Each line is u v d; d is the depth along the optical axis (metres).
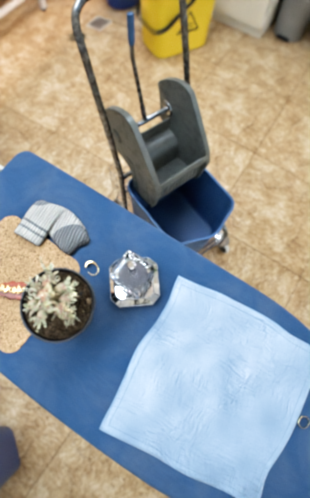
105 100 1.752
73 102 1.749
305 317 1.356
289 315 0.494
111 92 1.773
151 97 1.759
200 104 1.743
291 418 0.441
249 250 1.458
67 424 0.443
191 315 0.492
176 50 1.838
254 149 1.643
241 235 1.482
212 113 1.722
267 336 0.481
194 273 0.516
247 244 1.468
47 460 1.170
